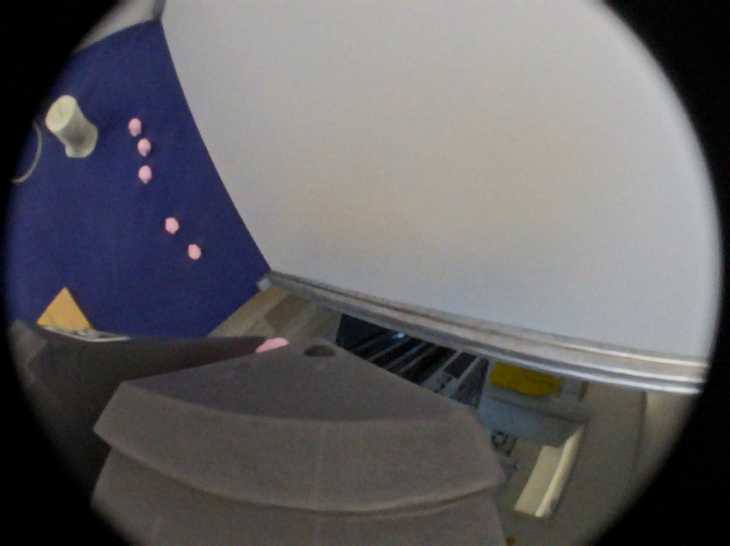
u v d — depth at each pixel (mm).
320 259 271
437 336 183
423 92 96
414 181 134
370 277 227
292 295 1420
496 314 151
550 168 79
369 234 190
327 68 115
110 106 166
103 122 166
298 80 133
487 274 139
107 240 214
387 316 210
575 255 91
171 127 256
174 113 252
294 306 1436
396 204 154
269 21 105
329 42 101
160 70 206
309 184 200
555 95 58
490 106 81
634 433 793
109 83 147
